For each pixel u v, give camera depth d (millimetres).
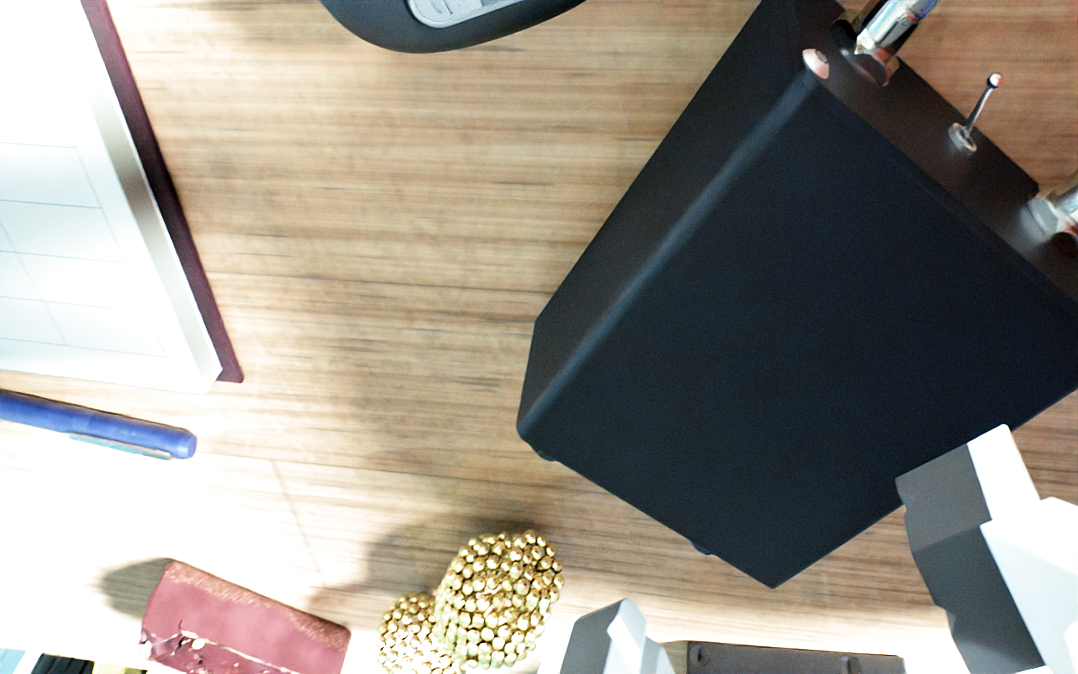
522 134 191
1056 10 154
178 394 279
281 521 321
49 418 287
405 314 236
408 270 224
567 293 201
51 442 314
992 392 161
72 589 398
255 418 280
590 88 180
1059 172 174
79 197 210
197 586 350
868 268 147
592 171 194
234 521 327
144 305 233
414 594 326
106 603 401
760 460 186
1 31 182
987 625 88
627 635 118
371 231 218
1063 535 75
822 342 160
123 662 448
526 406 195
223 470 305
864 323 156
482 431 264
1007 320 149
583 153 191
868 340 158
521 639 270
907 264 145
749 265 151
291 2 179
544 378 190
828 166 136
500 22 143
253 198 217
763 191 141
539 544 277
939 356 158
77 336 247
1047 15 154
